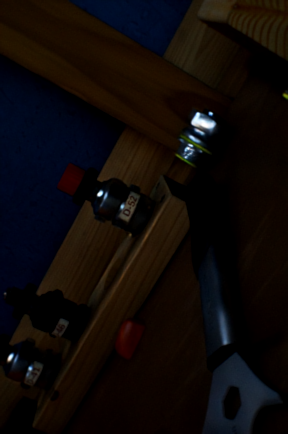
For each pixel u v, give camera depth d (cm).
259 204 30.0
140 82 48.0
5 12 44.7
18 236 68.0
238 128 42.2
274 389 19.5
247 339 23.4
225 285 26.0
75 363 44.8
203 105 49.3
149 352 35.8
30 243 68.5
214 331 24.0
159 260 41.5
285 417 18.1
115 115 49.0
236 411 21.3
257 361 21.7
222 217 35.1
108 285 47.9
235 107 46.6
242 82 49.0
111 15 58.4
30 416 51.2
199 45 58.3
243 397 20.4
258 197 30.6
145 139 62.1
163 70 47.7
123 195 42.0
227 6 28.3
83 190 41.3
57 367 49.1
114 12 58.3
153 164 63.4
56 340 72.3
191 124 42.7
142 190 64.6
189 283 34.9
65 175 41.2
